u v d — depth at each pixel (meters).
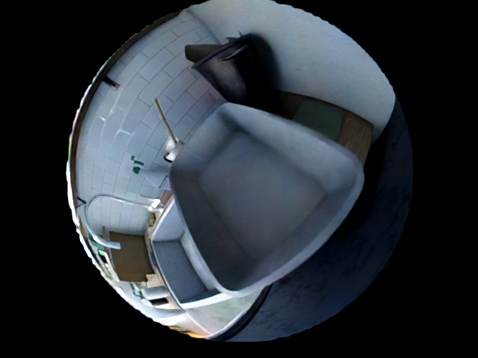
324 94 0.266
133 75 0.179
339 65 0.129
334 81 0.191
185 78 0.328
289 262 0.092
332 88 0.219
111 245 0.142
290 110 0.342
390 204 0.051
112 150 0.268
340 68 0.135
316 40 0.103
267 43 0.210
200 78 0.365
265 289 0.208
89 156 0.171
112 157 0.279
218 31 0.213
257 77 0.250
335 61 0.127
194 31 0.183
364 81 0.099
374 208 0.092
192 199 0.271
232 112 0.284
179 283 0.383
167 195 0.536
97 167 0.225
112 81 0.119
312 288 0.087
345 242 0.120
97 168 0.226
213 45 0.223
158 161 0.460
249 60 0.199
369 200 0.122
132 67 0.151
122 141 0.290
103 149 0.229
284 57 0.236
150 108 0.312
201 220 0.227
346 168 0.109
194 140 0.304
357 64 0.073
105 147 0.235
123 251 0.325
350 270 0.055
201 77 0.364
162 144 0.433
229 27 0.181
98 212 0.262
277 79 0.360
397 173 0.050
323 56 0.141
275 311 0.080
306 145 0.158
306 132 0.138
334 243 0.155
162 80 0.276
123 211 0.411
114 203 0.351
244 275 0.145
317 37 0.090
